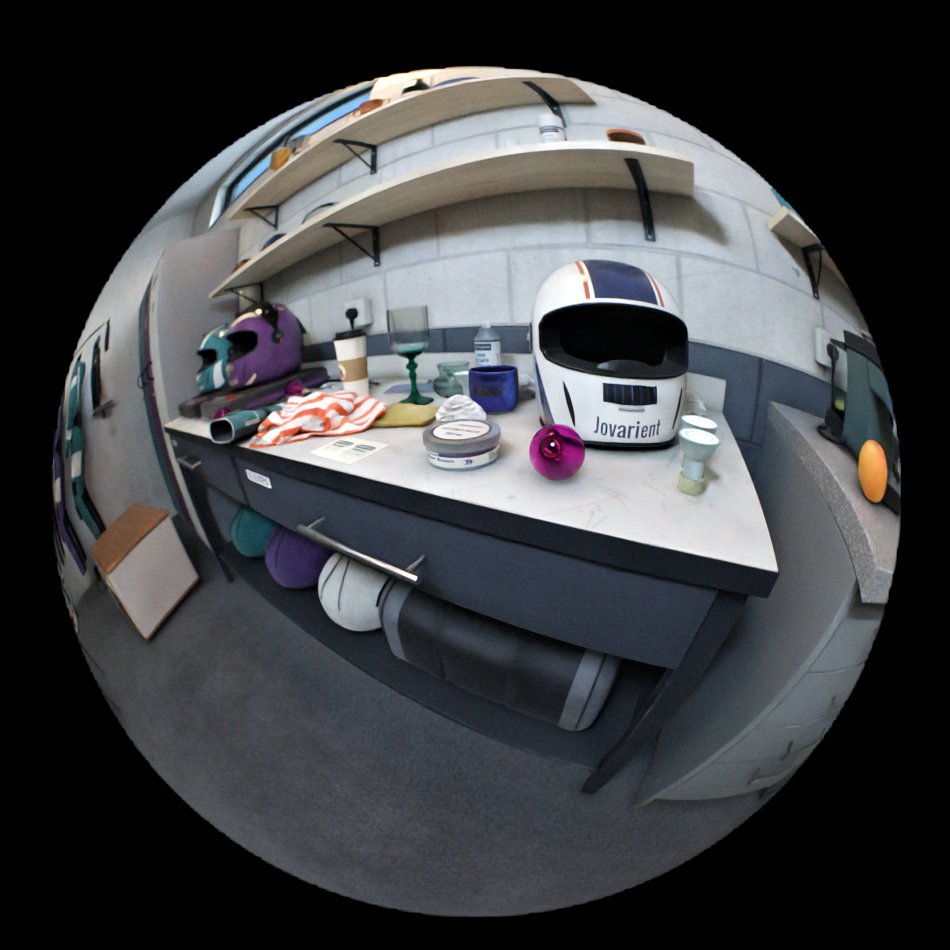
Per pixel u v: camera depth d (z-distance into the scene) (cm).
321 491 50.2
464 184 55.1
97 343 78.4
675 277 56.0
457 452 40.0
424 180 50.5
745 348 54.5
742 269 45.9
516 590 38.6
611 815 56.4
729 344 56.4
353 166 72.8
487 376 56.7
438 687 85.0
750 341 53.1
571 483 37.4
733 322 53.5
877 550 12.0
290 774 68.3
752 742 29.0
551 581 35.5
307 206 88.6
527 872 42.3
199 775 50.9
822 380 44.5
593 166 40.4
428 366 95.0
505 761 78.6
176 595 125.1
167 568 121.1
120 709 47.1
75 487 85.3
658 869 24.6
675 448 44.9
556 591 35.8
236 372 83.9
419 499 38.6
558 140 40.2
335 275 98.1
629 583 30.9
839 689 16.3
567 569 33.8
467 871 44.0
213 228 121.2
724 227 42.4
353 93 47.8
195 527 167.3
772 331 48.5
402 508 40.7
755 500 31.4
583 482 37.5
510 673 68.9
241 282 101.8
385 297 93.8
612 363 40.1
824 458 29.2
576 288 37.9
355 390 78.7
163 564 118.6
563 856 46.3
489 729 73.0
